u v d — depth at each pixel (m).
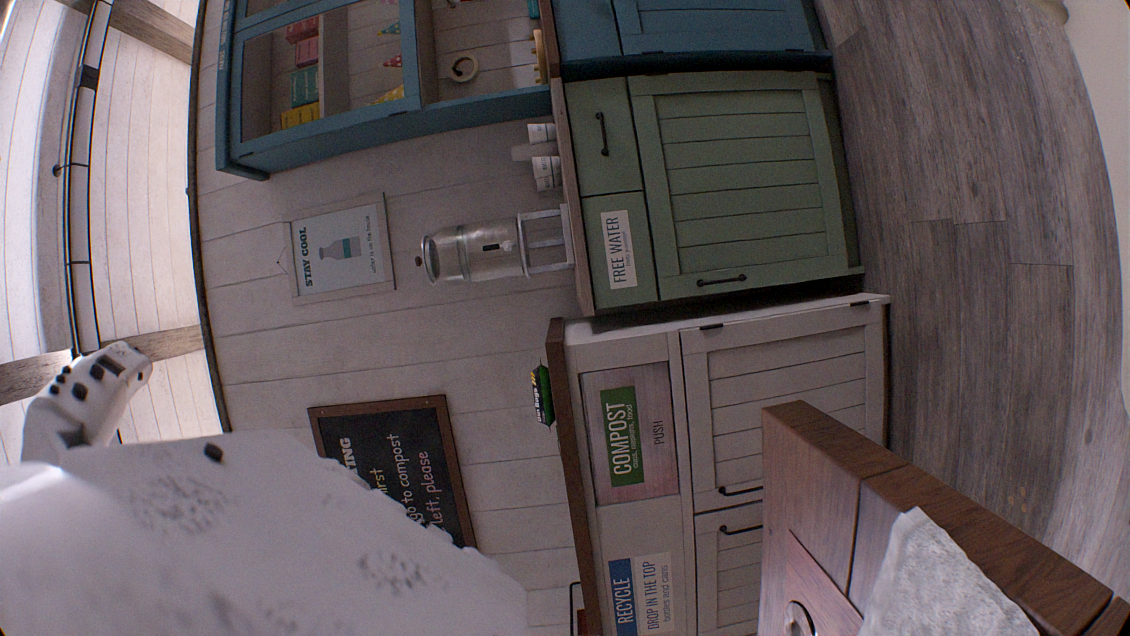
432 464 1.818
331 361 1.803
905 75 0.939
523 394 1.810
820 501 0.285
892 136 1.065
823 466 0.281
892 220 1.146
